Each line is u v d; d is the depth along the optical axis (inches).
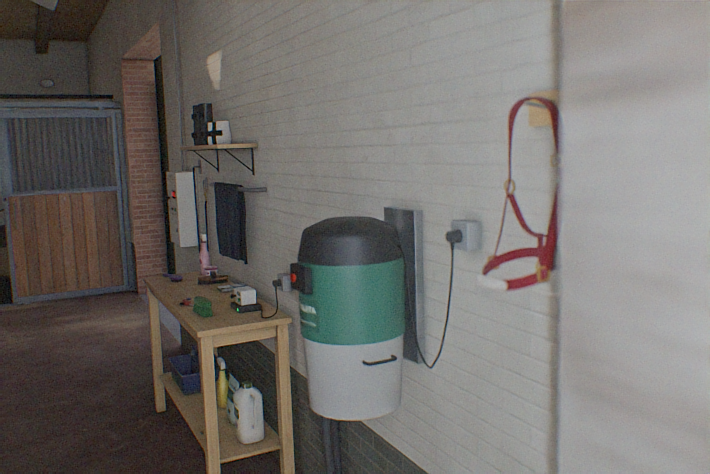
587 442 27.32
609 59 24.63
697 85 21.54
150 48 271.17
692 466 22.93
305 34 109.26
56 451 150.06
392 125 86.29
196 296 132.02
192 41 178.06
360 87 93.40
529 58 62.30
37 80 421.61
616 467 26.03
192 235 188.29
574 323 27.40
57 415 170.87
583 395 27.29
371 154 92.17
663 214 23.11
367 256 75.83
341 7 96.59
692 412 22.75
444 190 76.84
